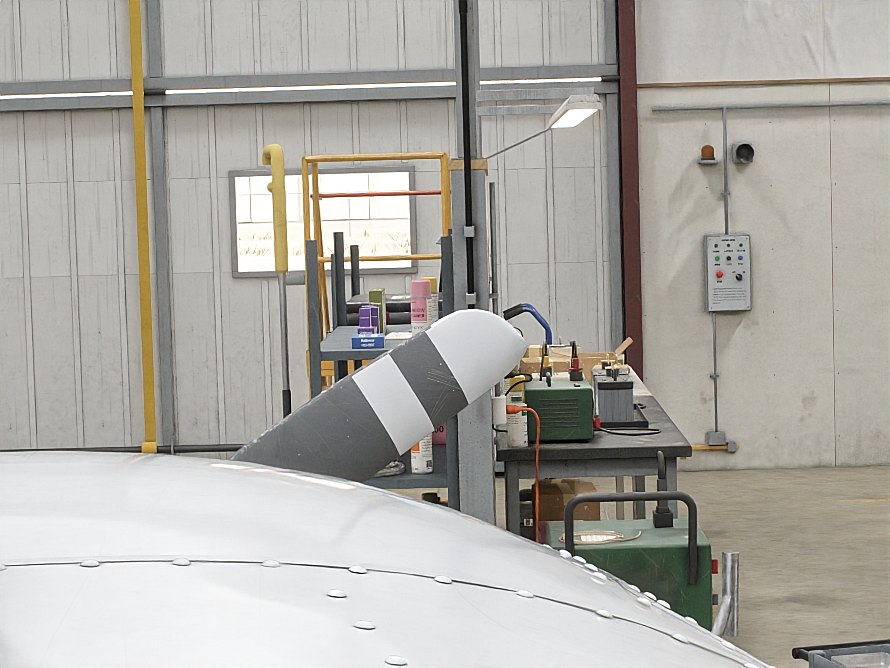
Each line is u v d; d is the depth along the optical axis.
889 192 13.664
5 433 13.914
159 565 0.710
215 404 13.874
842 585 9.797
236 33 13.705
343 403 2.689
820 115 13.638
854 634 8.741
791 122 13.645
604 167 13.718
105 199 13.795
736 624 1.540
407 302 8.314
